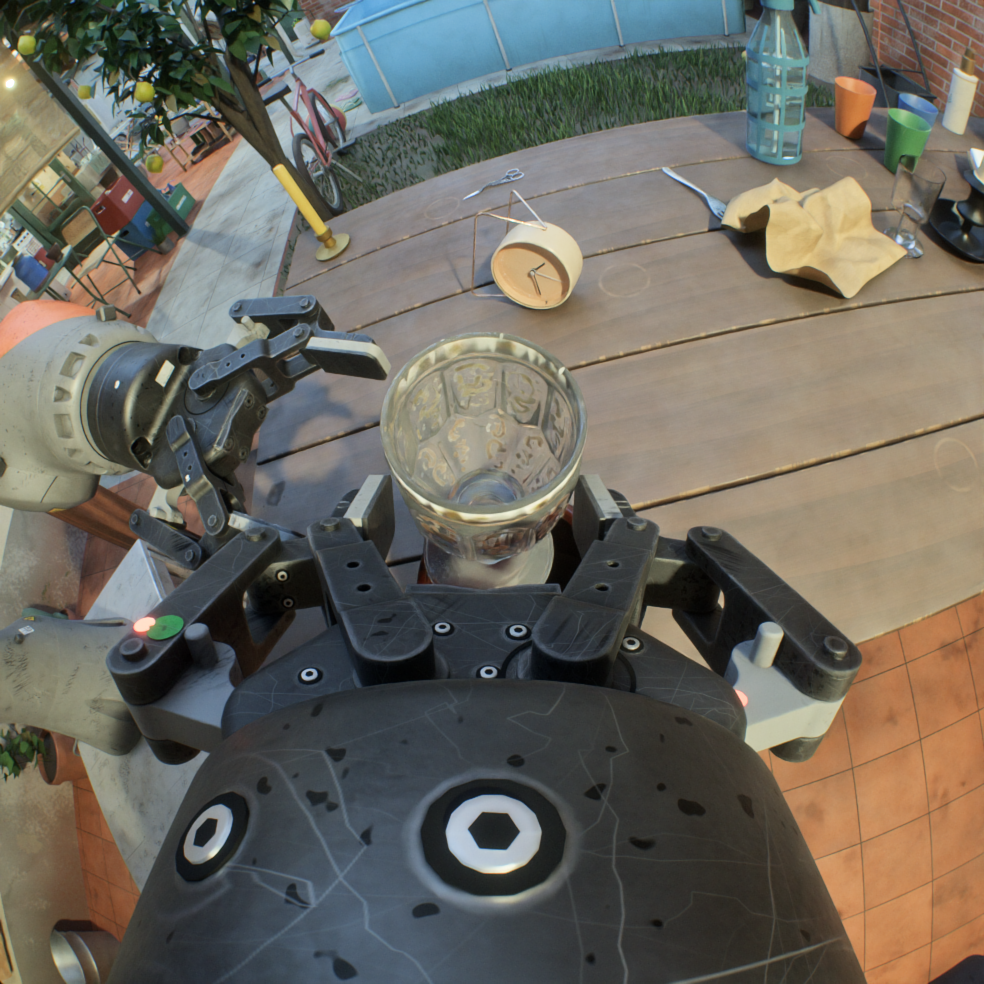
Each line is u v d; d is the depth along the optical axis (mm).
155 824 522
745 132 650
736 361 491
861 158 564
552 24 2350
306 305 226
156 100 897
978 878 564
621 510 143
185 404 222
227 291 2319
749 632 91
